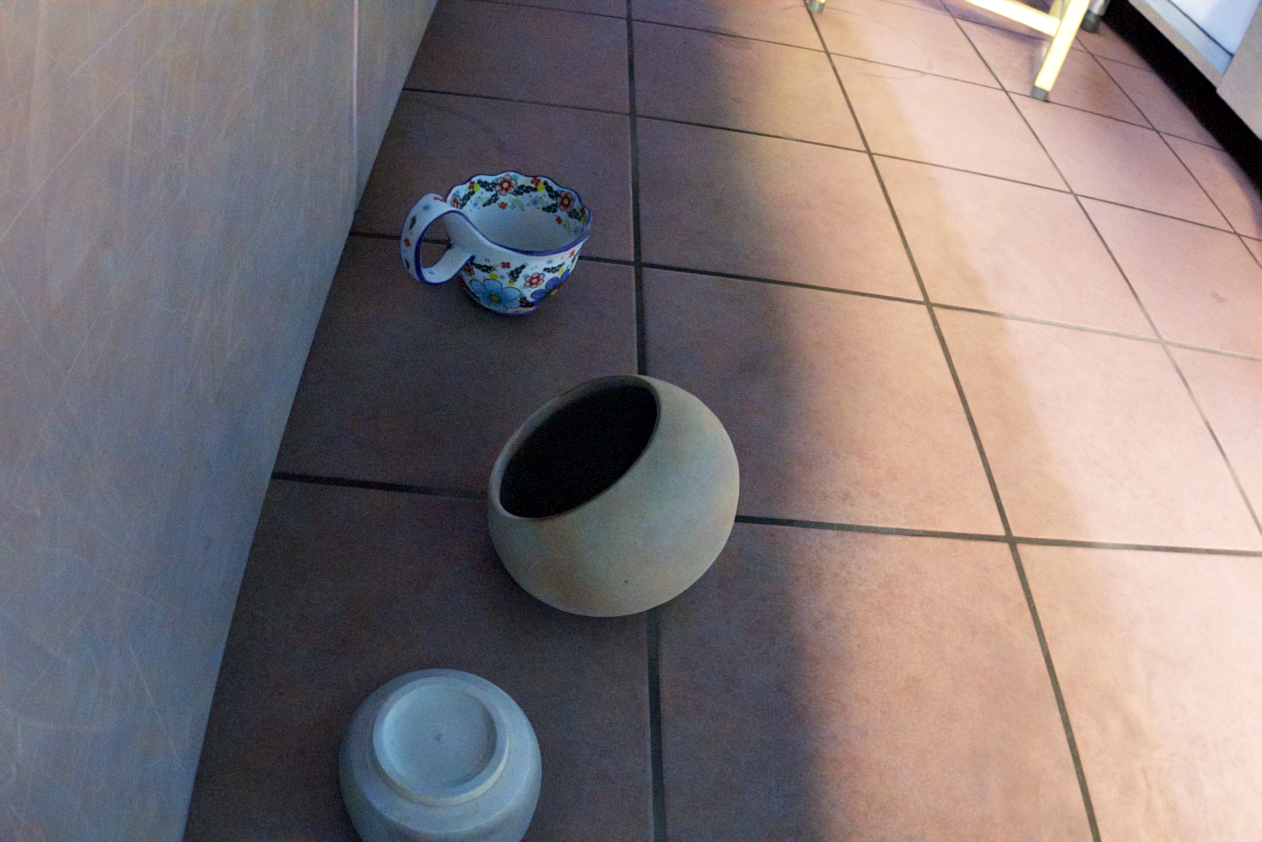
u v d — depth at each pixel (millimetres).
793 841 549
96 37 226
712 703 607
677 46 1285
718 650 636
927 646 666
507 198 841
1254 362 1019
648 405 660
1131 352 974
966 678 652
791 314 903
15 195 199
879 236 1030
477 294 798
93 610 275
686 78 1217
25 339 216
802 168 1103
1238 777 622
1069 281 1047
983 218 1106
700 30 1341
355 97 630
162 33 274
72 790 253
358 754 473
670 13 1368
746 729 598
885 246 1018
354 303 808
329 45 520
